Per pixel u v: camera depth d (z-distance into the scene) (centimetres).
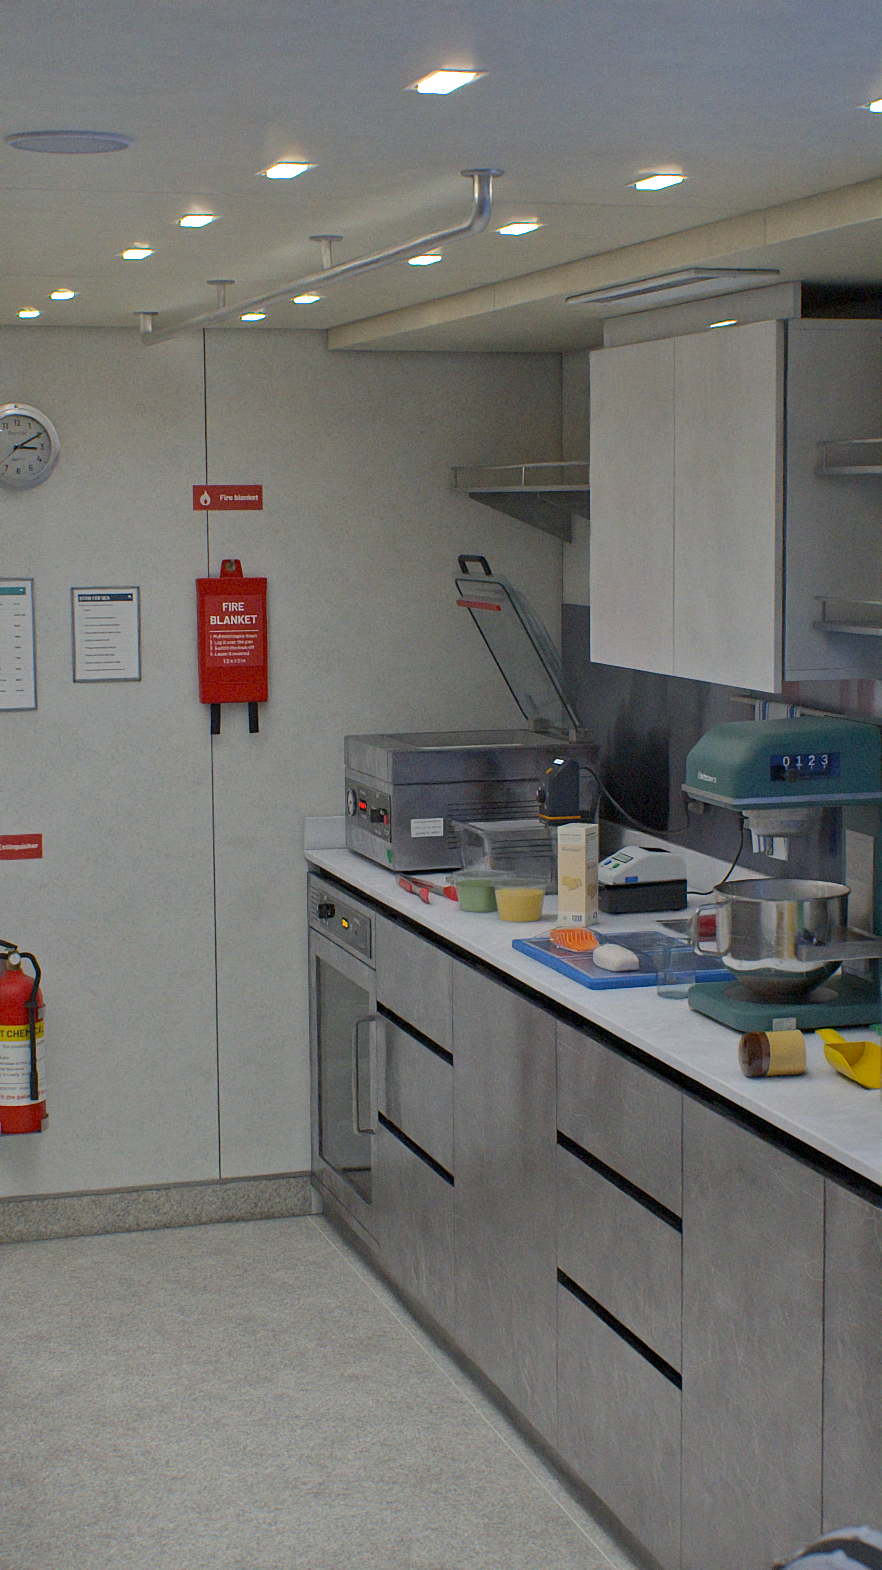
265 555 598.9
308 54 228.4
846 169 312.1
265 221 364.9
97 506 585.8
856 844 409.9
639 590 478.8
